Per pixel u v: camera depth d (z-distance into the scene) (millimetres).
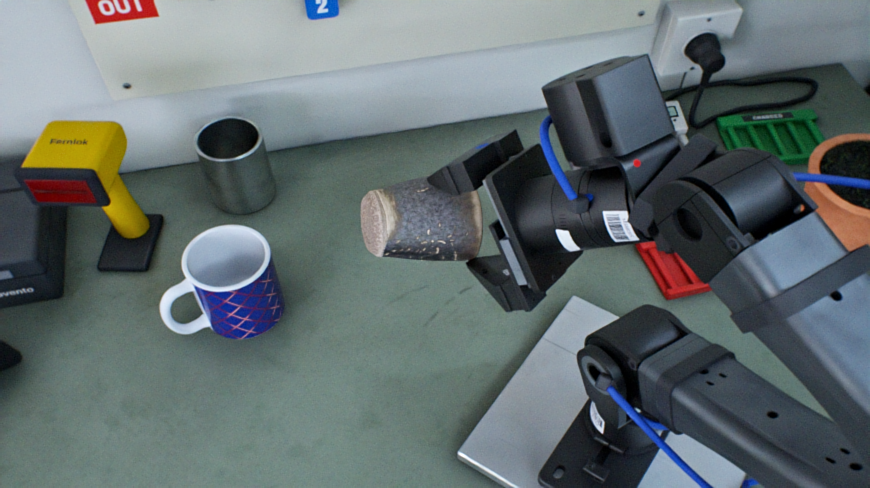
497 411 773
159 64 862
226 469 759
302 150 1008
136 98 908
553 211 586
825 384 451
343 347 837
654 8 939
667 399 608
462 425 783
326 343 840
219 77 891
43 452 772
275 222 939
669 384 602
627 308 862
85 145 764
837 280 457
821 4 1007
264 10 834
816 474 518
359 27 875
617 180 555
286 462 763
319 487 748
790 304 448
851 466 520
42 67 852
